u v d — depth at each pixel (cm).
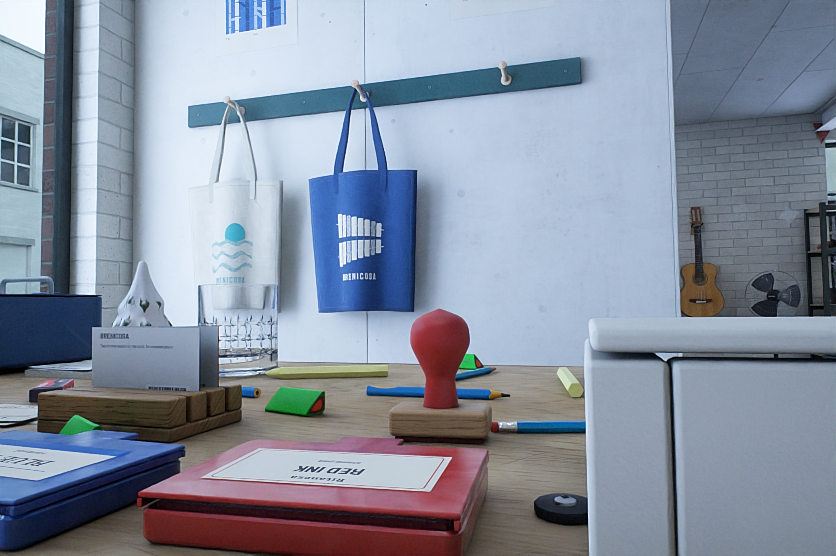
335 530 16.7
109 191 184.5
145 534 18.1
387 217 161.9
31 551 17.7
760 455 11.8
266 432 33.8
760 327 12.0
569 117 155.6
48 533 18.5
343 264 163.6
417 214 166.3
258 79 182.6
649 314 148.0
